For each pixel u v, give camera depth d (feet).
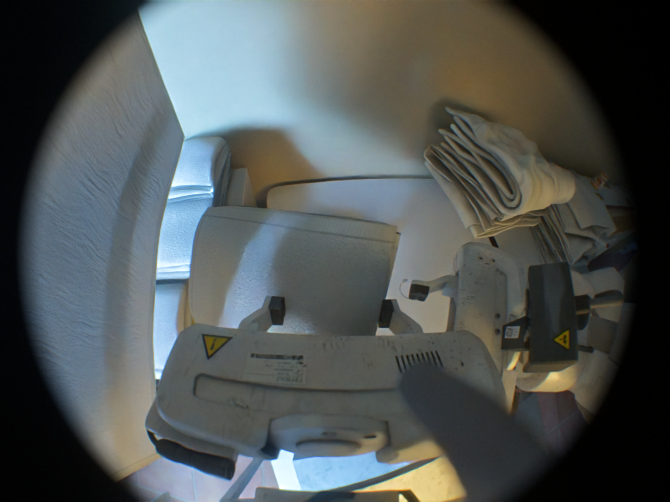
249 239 0.705
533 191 1.051
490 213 1.454
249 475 1.508
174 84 1.212
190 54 1.050
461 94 1.669
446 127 2.049
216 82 1.333
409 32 1.154
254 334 0.431
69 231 0.388
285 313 0.612
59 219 0.346
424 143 2.243
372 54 1.345
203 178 1.268
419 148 2.304
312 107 1.747
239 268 0.715
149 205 0.830
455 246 2.128
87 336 0.440
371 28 1.136
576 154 2.307
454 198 1.727
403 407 0.304
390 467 2.220
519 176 1.075
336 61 1.385
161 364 0.998
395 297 1.842
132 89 0.526
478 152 1.415
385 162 2.450
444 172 1.833
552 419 2.828
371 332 0.533
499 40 1.076
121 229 0.648
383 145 2.232
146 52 0.514
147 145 0.732
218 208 0.843
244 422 0.267
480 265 0.651
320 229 0.604
